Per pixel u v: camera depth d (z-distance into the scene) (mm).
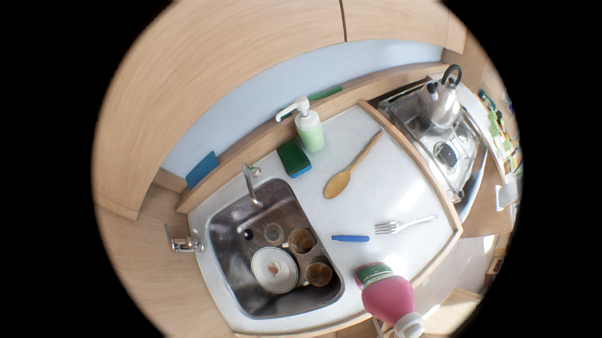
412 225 233
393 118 370
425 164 255
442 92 217
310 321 191
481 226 256
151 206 226
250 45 98
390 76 335
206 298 220
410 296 75
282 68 281
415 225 231
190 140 291
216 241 359
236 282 308
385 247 234
